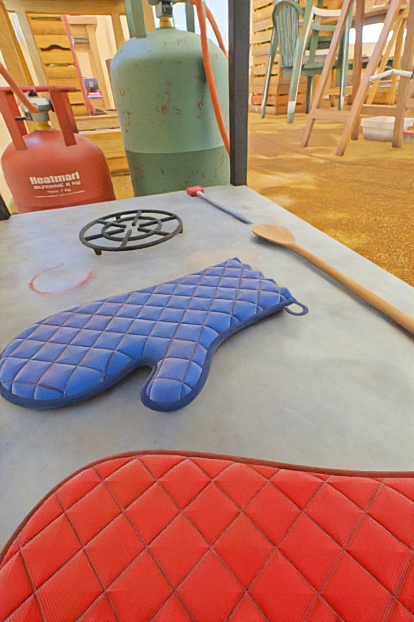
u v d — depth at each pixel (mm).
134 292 356
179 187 827
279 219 585
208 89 725
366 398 259
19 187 755
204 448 231
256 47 3507
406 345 306
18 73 1099
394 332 322
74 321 318
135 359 284
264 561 154
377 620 138
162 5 712
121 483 187
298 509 171
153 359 283
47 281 441
